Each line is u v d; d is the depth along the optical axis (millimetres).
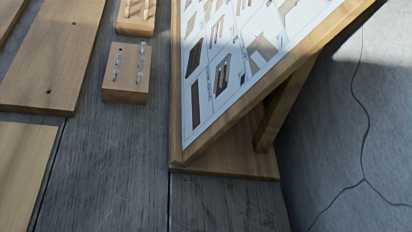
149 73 532
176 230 392
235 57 422
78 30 606
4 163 421
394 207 290
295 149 474
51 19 619
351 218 342
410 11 298
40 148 443
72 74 527
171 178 439
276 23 377
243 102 371
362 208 328
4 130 455
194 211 411
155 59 598
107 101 515
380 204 306
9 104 472
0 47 567
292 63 329
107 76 516
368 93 339
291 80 387
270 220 415
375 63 334
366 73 345
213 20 523
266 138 450
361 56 356
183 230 393
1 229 367
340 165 370
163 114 512
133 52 563
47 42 573
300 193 446
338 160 374
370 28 347
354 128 354
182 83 526
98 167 437
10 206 385
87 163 439
